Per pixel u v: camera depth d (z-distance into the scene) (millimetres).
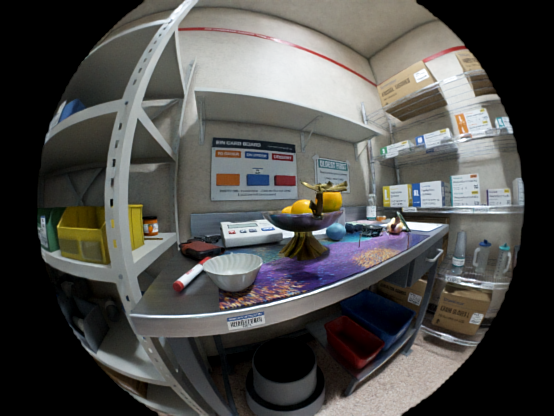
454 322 421
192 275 241
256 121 771
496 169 409
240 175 759
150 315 130
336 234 497
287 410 290
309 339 909
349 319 716
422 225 609
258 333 778
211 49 684
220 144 721
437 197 657
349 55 1172
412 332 557
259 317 180
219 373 593
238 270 264
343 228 498
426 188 723
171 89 558
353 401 349
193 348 179
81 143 254
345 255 359
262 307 183
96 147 329
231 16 710
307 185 303
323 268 295
